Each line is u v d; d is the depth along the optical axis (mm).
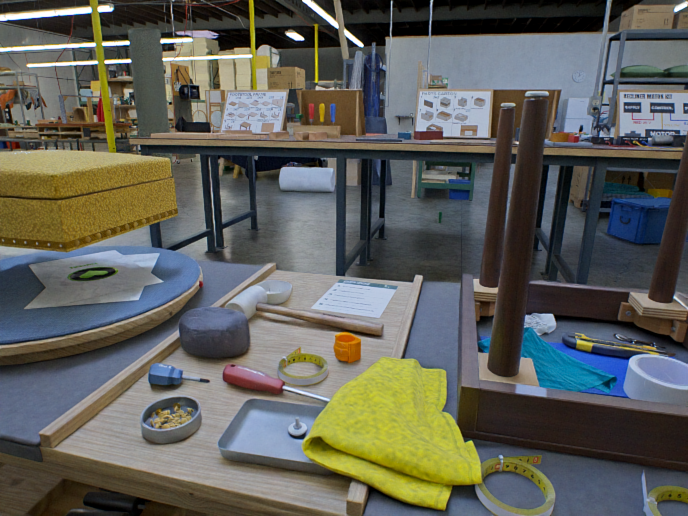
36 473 1045
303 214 4782
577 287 925
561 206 2705
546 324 906
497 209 871
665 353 779
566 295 934
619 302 912
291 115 8026
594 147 2036
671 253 818
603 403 540
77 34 20003
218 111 14299
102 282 974
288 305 1038
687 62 10352
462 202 5596
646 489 492
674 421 521
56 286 946
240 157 7531
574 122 10703
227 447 580
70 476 660
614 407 534
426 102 2747
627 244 3739
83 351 797
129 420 634
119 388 689
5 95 11245
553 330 907
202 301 1034
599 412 540
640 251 3537
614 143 2399
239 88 17473
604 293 914
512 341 579
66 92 20156
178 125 9689
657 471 537
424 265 3136
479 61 11422
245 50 16964
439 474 503
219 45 24518
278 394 701
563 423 556
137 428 618
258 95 3011
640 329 913
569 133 2170
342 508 494
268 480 532
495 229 882
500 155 846
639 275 2973
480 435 588
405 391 641
